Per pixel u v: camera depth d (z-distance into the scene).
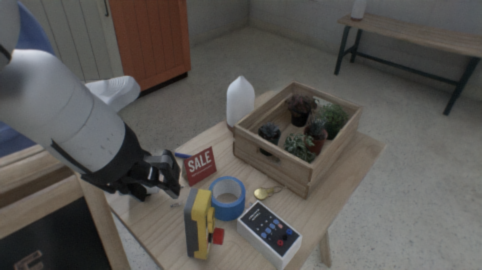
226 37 3.486
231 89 0.984
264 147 0.856
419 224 1.562
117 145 0.342
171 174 0.397
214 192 0.808
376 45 2.880
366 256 1.410
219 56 3.076
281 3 3.403
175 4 2.281
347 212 1.598
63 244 0.686
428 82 2.704
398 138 2.109
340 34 3.074
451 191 1.748
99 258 0.750
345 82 2.723
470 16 2.375
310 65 2.979
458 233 1.536
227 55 3.103
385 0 2.689
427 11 2.521
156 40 2.268
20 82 0.262
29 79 0.263
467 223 1.585
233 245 0.723
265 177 0.900
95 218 0.715
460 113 2.377
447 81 2.407
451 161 1.945
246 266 0.684
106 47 1.997
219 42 3.362
